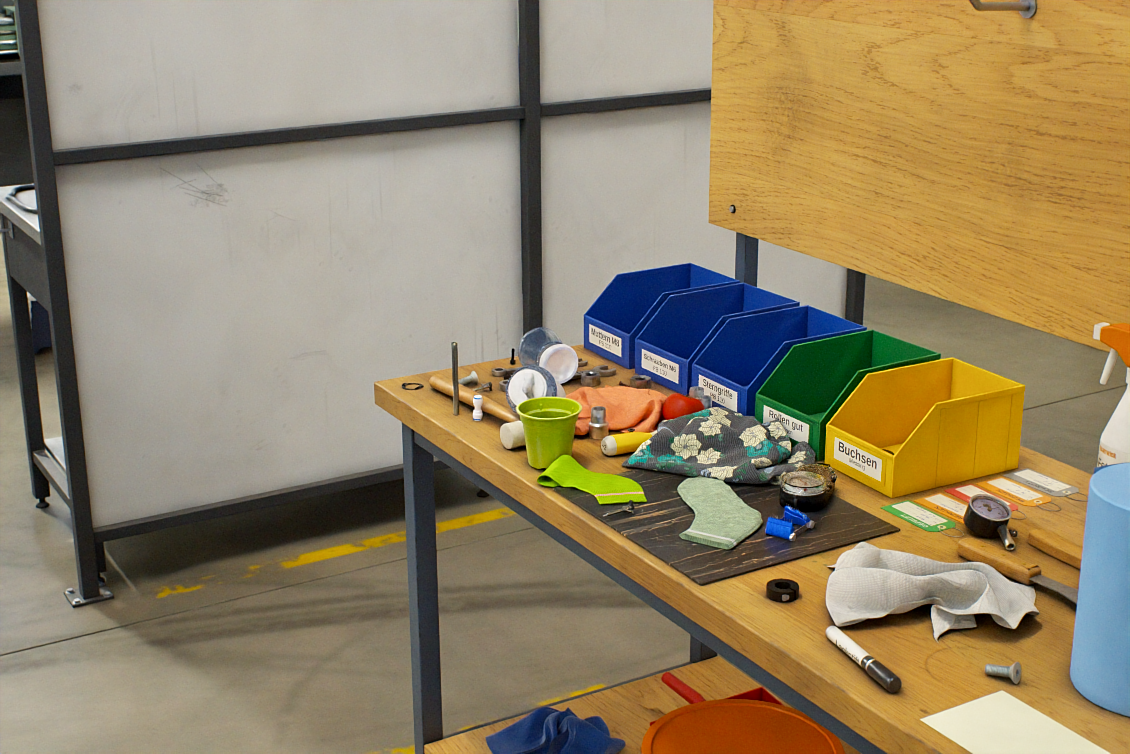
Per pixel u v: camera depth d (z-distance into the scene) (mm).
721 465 2277
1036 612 1835
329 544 4153
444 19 3953
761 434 2328
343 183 3933
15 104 7939
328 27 3806
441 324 4179
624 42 4232
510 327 4289
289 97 3803
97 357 3735
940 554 2021
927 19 2343
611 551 2081
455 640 3645
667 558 2007
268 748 3213
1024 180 2231
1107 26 2064
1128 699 1635
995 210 2288
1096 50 2086
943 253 2394
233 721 3313
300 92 3814
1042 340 5818
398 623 3727
